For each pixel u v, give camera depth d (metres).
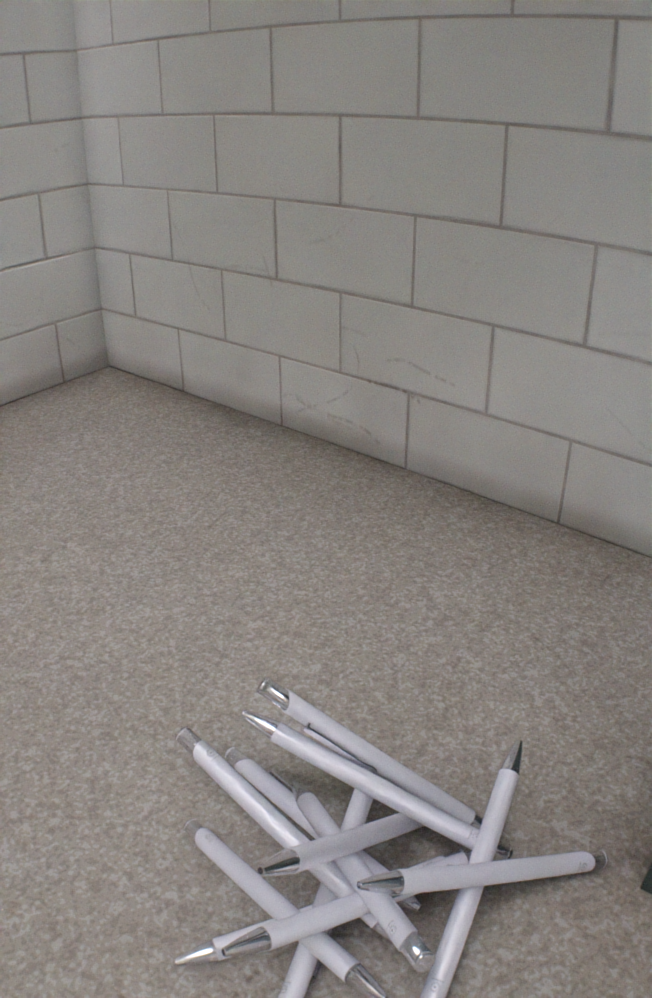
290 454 0.738
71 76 0.779
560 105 0.487
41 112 0.768
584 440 0.579
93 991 0.294
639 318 0.514
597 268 0.519
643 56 0.438
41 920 0.323
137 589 0.552
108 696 0.456
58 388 0.898
